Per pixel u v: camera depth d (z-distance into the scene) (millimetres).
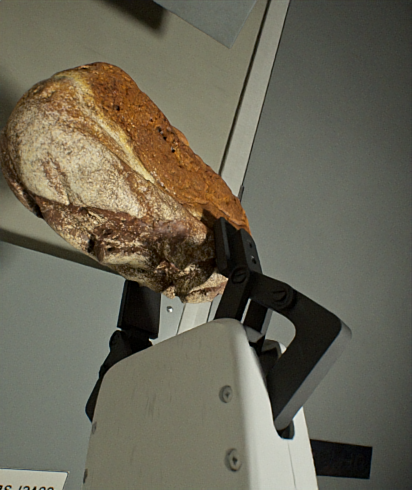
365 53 824
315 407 592
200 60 598
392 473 647
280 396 94
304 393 95
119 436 111
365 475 613
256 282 123
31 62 468
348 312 663
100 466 111
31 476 320
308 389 95
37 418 330
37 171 112
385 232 751
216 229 151
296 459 90
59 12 497
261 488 75
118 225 131
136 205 122
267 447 82
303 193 660
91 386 356
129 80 157
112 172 114
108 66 149
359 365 654
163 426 98
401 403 688
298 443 95
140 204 123
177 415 97
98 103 125
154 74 552
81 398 350
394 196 786
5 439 316
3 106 443
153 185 129
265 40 658
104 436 119
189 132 564
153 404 107
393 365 696
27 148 109
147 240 140
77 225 137
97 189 113
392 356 698
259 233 598
